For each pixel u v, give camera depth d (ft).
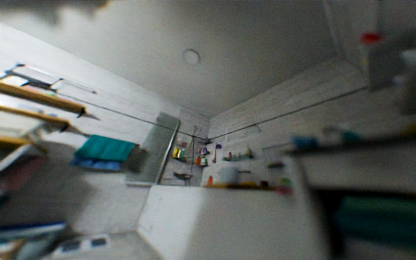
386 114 3.047
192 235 2.433
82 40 4.851
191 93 7.372
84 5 1.707
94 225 3.708
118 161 4.549
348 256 1.285
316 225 1.351
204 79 6.357
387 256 1.081
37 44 4.786
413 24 1.755
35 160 2.829
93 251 2.893
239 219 1.960
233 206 2.145
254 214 1.845
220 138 7.459
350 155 1.469
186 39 4.647
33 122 2.909
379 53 2.106
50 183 3.533
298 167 1.783
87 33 4.611
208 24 4.185
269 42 4.613
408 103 2.075
